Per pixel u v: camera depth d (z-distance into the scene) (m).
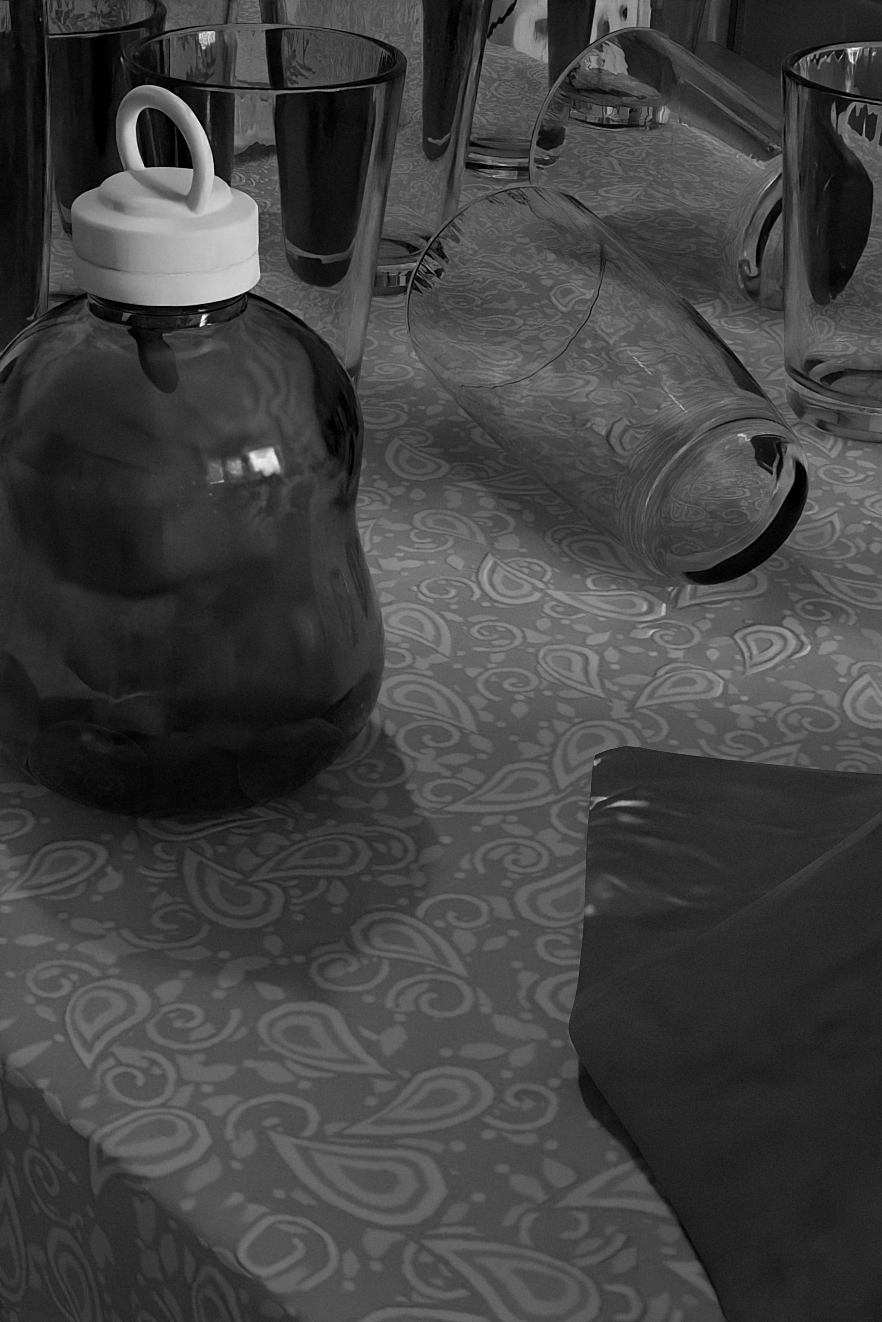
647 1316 0.371
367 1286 0.373
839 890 0.394
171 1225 0.391
